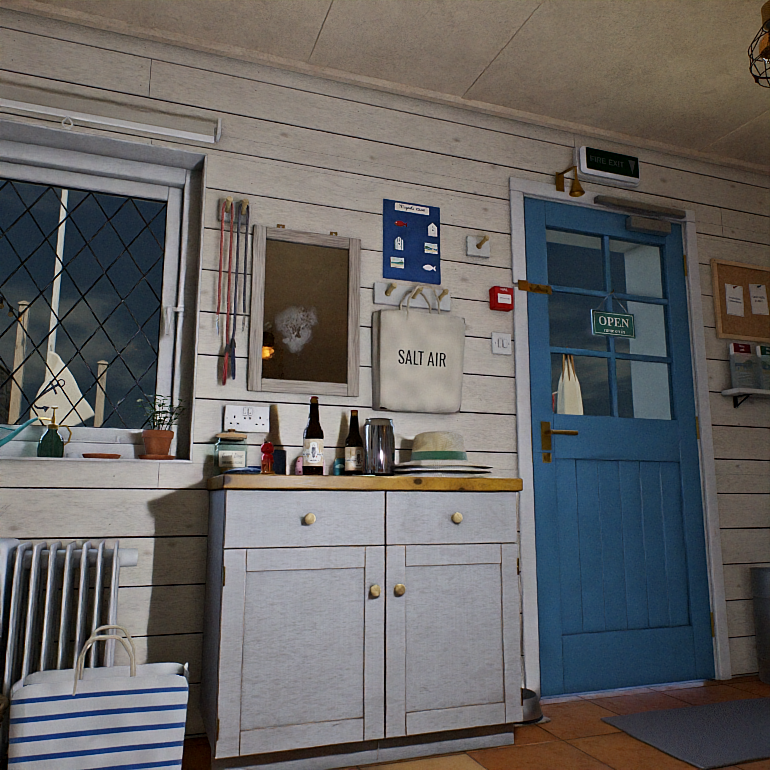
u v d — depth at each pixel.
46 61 2.265
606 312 2.893
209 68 2.458
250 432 2.289
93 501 2.103
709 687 2.681
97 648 1.850
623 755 1.961
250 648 1.783
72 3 2.263
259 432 2.288
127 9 2.288
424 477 1.995
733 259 3.209
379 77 2.655
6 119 2.193
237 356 2.333
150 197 2.479
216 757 1.707
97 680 1.626
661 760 1.924
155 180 2.467
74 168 2.379
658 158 3.146
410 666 1.922
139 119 2.279
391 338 2.415
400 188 2.651
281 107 2.532
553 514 2.655
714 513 2.909
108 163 2.409
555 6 2.247
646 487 2.843
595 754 1.968
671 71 2.592
